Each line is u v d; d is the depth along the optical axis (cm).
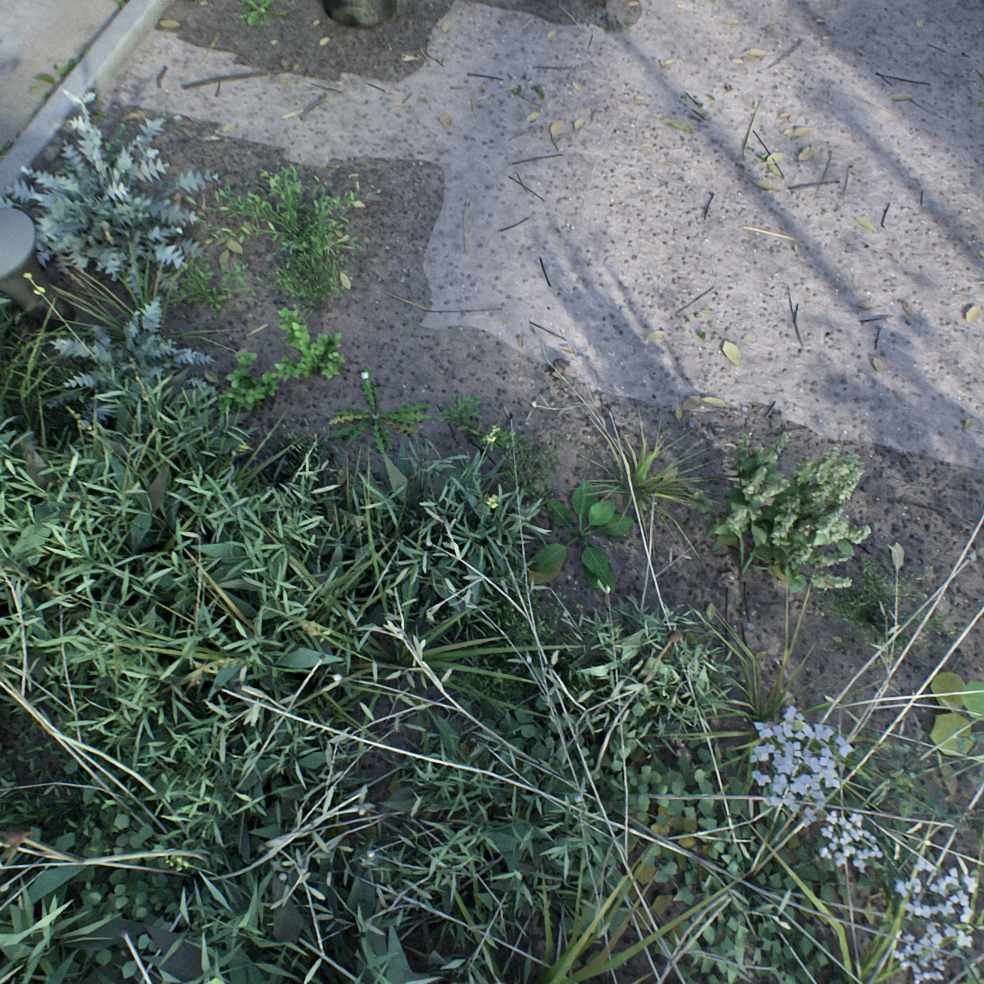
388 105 128.0
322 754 72.3
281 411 101.6
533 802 68.6
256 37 135.2
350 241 114.5
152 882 74.4
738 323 109.3
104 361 97.5
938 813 65.6
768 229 117.2
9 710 79.6
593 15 139.1
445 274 112.3
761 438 101.1
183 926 73.4
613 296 111.0
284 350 105.9
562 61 133.4
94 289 110.1
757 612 90.7
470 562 83.4
